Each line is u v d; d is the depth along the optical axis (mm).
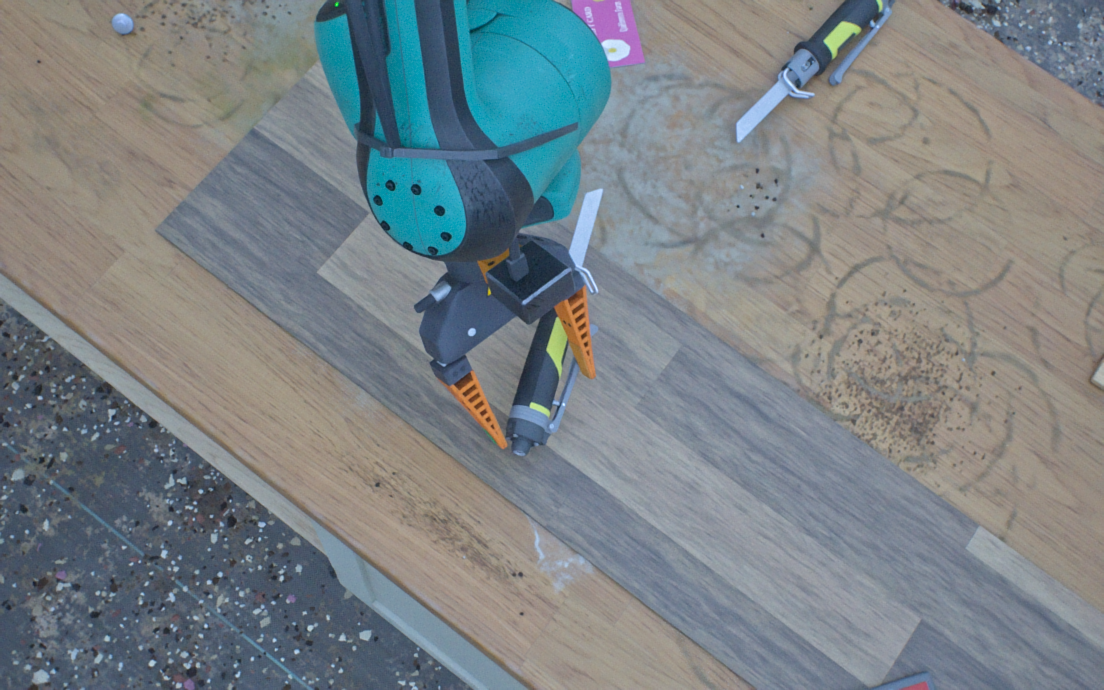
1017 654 996
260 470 1006
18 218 1060
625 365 1052
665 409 1042
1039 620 1006
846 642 989
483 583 988
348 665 1830
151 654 1815
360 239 1072
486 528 1002
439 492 1009
